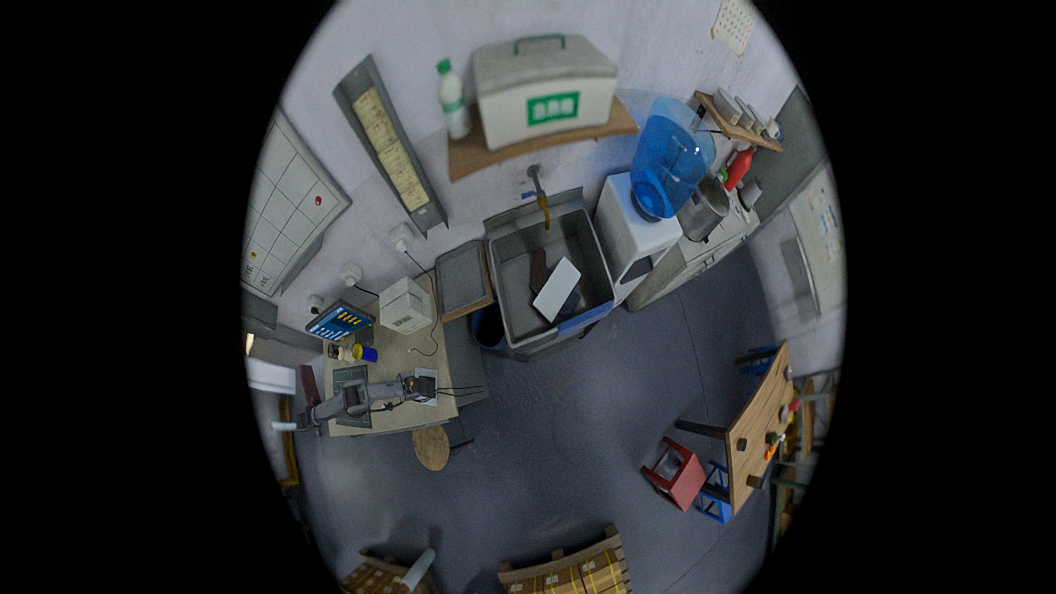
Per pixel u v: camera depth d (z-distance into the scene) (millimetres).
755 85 426
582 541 1196
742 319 1672
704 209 739
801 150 438
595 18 326
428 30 243
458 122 370
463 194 716
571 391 1548
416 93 349
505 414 1499
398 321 744
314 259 480
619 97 562
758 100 502
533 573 1005
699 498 1207
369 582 566
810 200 737
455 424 1461
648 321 1684
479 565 1098
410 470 1314
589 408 1513
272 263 292
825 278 662
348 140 313
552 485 1351
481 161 388
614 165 867
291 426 1054
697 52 382
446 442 1023
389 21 176
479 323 1523
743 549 824
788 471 842
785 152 595
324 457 1162
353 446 1288
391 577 759
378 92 259
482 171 669
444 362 870
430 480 1309
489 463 1390
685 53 396
